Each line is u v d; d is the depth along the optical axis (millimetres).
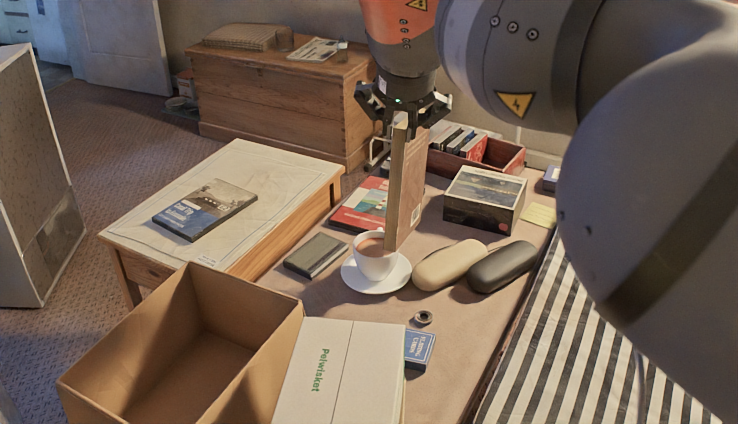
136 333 806
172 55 3625
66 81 3958
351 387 634
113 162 2942
